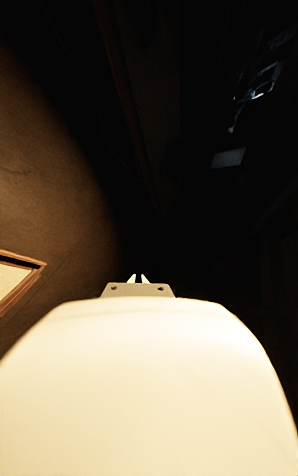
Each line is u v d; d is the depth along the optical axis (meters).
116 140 0.849
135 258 2.254
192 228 3.857
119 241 1.730
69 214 1.054
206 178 2.864
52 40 0.869
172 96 0.865
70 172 1.004
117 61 0.492
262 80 4.689
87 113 1.057
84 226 1.198
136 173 1.763
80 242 1.196
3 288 0.314
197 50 1.738
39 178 0.854
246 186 2.710
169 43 0.732
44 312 1.058
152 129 0.728
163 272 2.981
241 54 5.220
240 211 3.521
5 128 0.730
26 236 0.852
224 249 3.162
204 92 1.924
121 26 0.476
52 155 0.895
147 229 2.453
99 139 1.175
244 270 2.764
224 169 2.586
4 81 0.727
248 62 4.571
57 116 0.897
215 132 2.191
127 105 0.566
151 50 0.618
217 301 2.510
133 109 0.578
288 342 1.711
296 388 1.587
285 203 2.309
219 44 1.671
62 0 0.572
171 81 0.818
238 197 3.830
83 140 1.054
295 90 1.744
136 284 0.153
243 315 2.362
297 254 1.822
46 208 0.911
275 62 4.632
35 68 0.810
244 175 2.549
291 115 1.865
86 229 1.224
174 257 3.474
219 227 3.559
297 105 1.803
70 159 0.991
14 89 0.751
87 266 1.328
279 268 2.097
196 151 2.500
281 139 2.041
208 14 1.599
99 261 1.468
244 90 4.163
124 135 0.904
